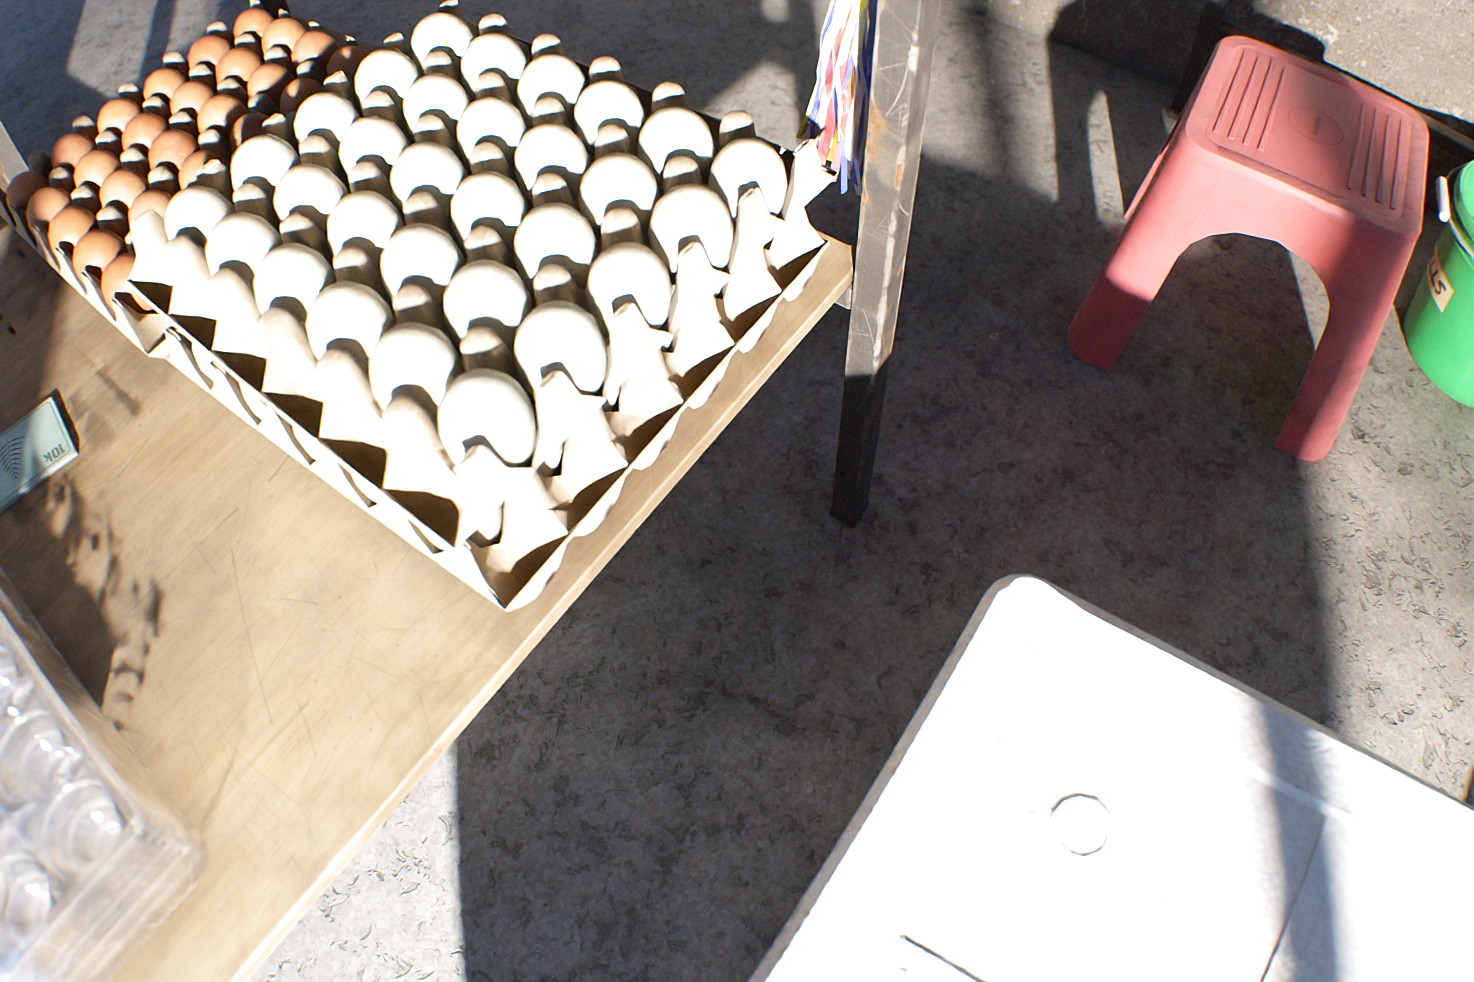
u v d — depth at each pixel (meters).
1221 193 0.776
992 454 0.911
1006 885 0.389
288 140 0.572
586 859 0.716
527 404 0.439
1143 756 0.417
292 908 0.418
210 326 0.527
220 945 0.406
